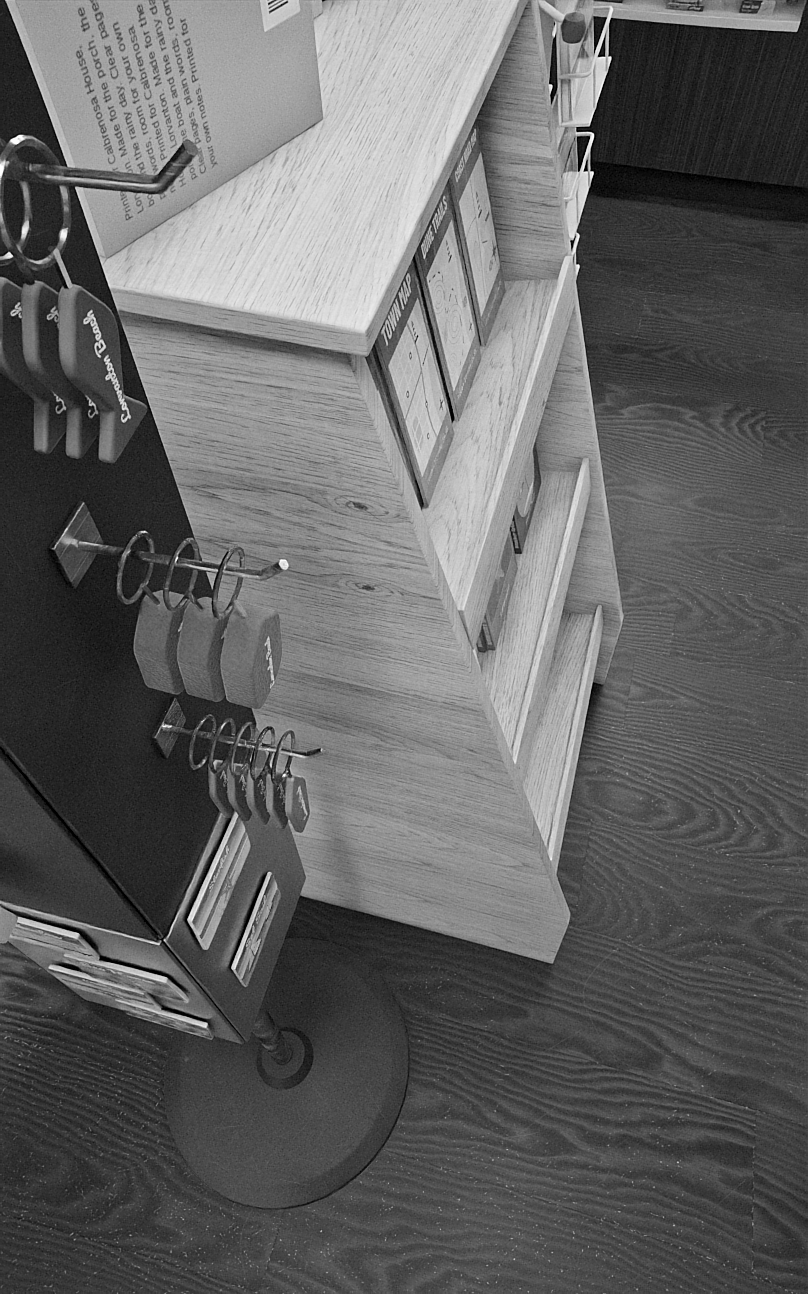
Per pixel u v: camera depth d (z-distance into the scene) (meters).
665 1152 1.295
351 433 0.600
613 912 1.479
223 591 0.799
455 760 0.950
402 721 0.910
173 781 0.494
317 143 0.631
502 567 1.133
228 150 0.592
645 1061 1.358
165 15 0.515
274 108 0.607
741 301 2.354
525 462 0.918
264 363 0.570
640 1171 1.283
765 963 1.436
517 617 1.160
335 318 0.528
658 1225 1.250
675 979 1.422
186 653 0.367
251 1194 1.249
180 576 0.446
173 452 0.663
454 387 0.924
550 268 1.053
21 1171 1.289
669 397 2.158
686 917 1.475
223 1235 1.245
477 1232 1.245
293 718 0.969
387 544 0.685
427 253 0.824
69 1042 1.376
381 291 0.542
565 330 1.039
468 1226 1.248
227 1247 1.238
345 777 1.060
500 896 1.249
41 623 0.340
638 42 2.289
